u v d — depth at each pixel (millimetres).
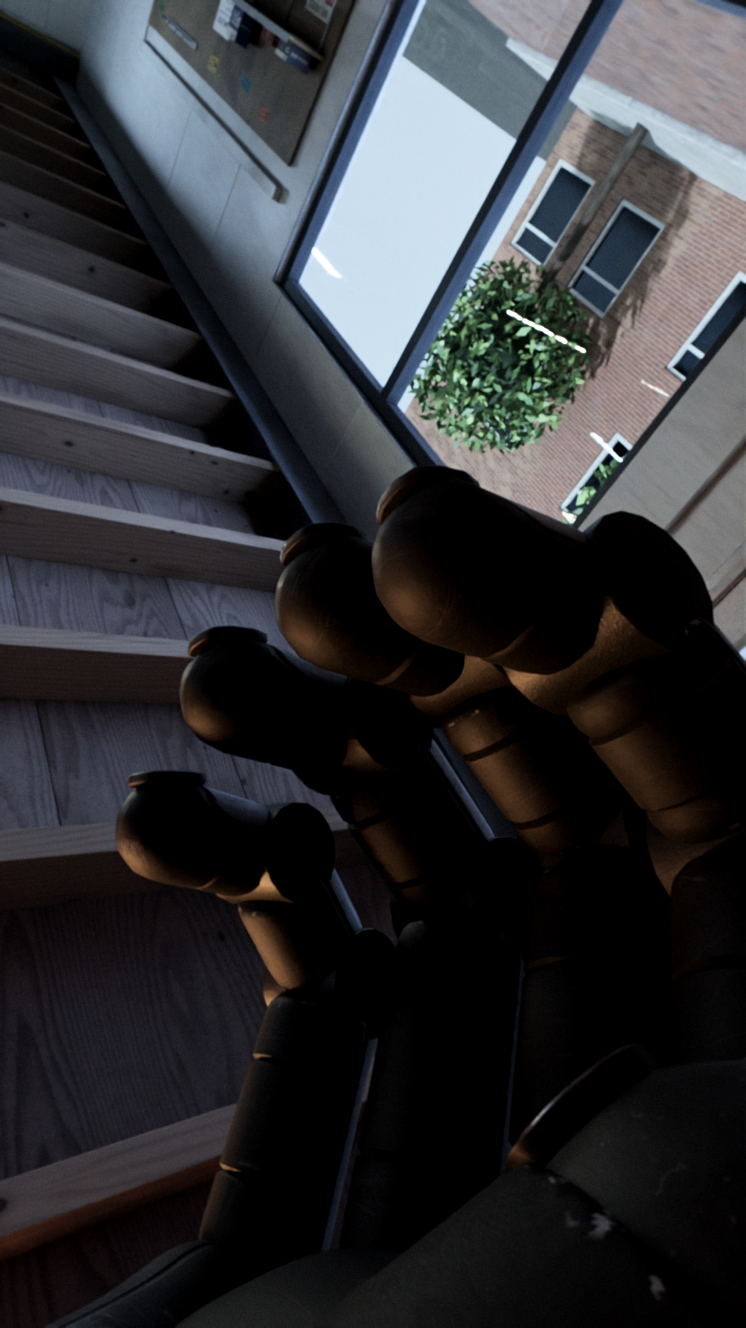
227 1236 143
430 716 152
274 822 160
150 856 143
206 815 148
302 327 3481
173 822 144
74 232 4367
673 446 1985
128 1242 1274
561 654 112
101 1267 1234
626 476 2093
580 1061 120
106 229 4420
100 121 6060
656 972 126
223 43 4231
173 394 3424
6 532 2265
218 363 3714
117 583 2489
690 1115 53
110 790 1900
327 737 149
